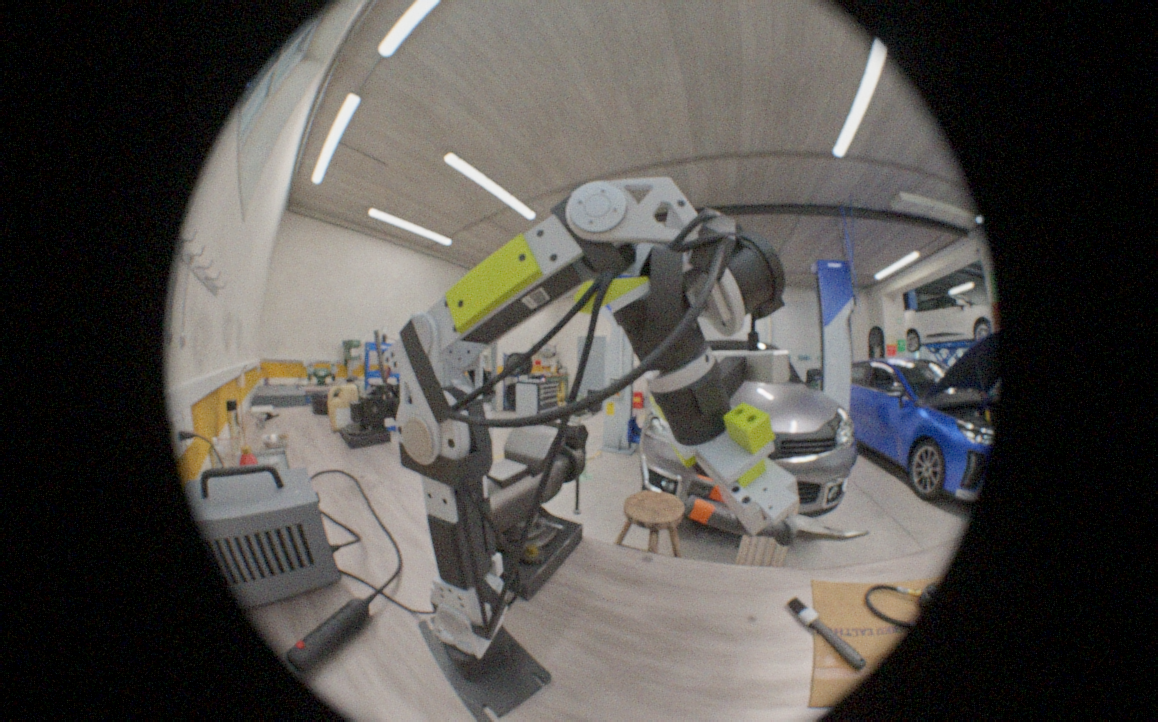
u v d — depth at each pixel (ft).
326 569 0.786
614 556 1.641
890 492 4.156
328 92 2.802
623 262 0.566
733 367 0.651
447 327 0.647
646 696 0.550
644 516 3.632
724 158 6.750
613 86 4.704
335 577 0.819
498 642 0.697
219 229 0.862
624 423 12.463
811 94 3.170
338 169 5.811
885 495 4.165
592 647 0.859
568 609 1.129
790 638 0.623
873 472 5.739
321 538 0.828
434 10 2.056
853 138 3.681
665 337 0.533
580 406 0.400
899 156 3.008
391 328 12.621
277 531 0.601
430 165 7.214
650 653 0.794
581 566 1.531
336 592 0.757
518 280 0.588
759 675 0.494
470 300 0.615
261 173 1.669
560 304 29.801
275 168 2.357
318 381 7.861
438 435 0.630
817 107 3.445
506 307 0.656
